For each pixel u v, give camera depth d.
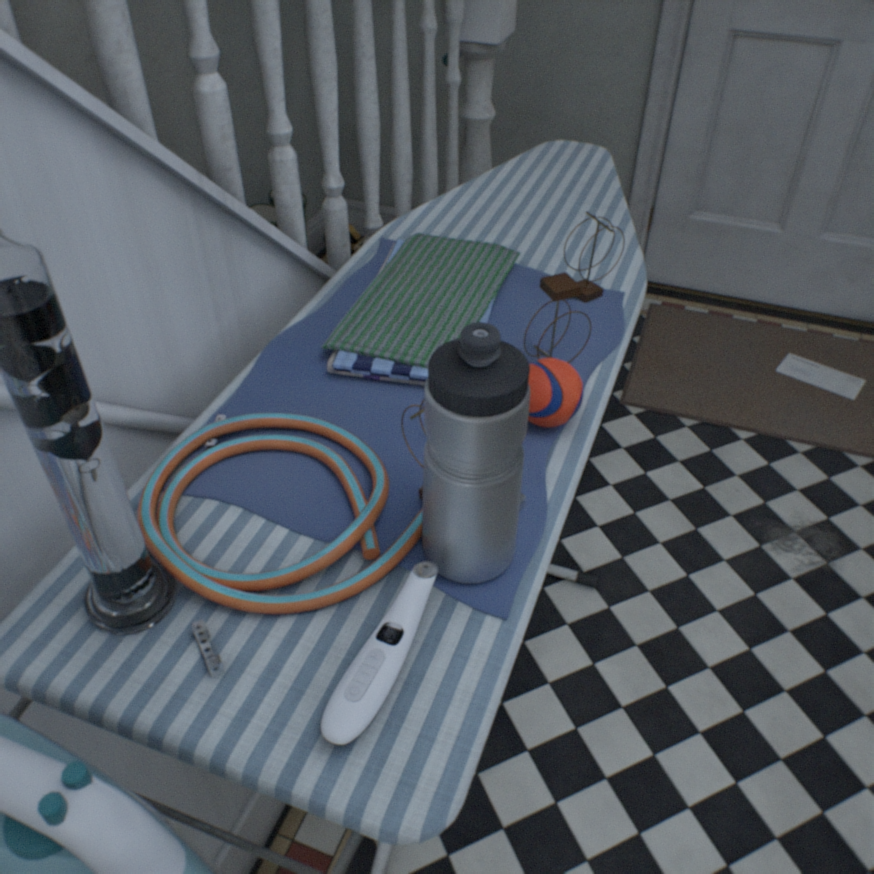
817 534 1.845
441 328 0.846
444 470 0.549
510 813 1.359
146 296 0.708
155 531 0.630
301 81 2.516
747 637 1.630
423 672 0.563
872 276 2.408
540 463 0.720
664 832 1.337
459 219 1.099
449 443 0.524
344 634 0.586
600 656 1.594
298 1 2.393
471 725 0.533
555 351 0.860
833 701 1.522
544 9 2.279
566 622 1.659
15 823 0.417
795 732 1.474
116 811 0.386
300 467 0.720
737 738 1.464
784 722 1.489
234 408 0.782
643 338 2.435
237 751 0.518
